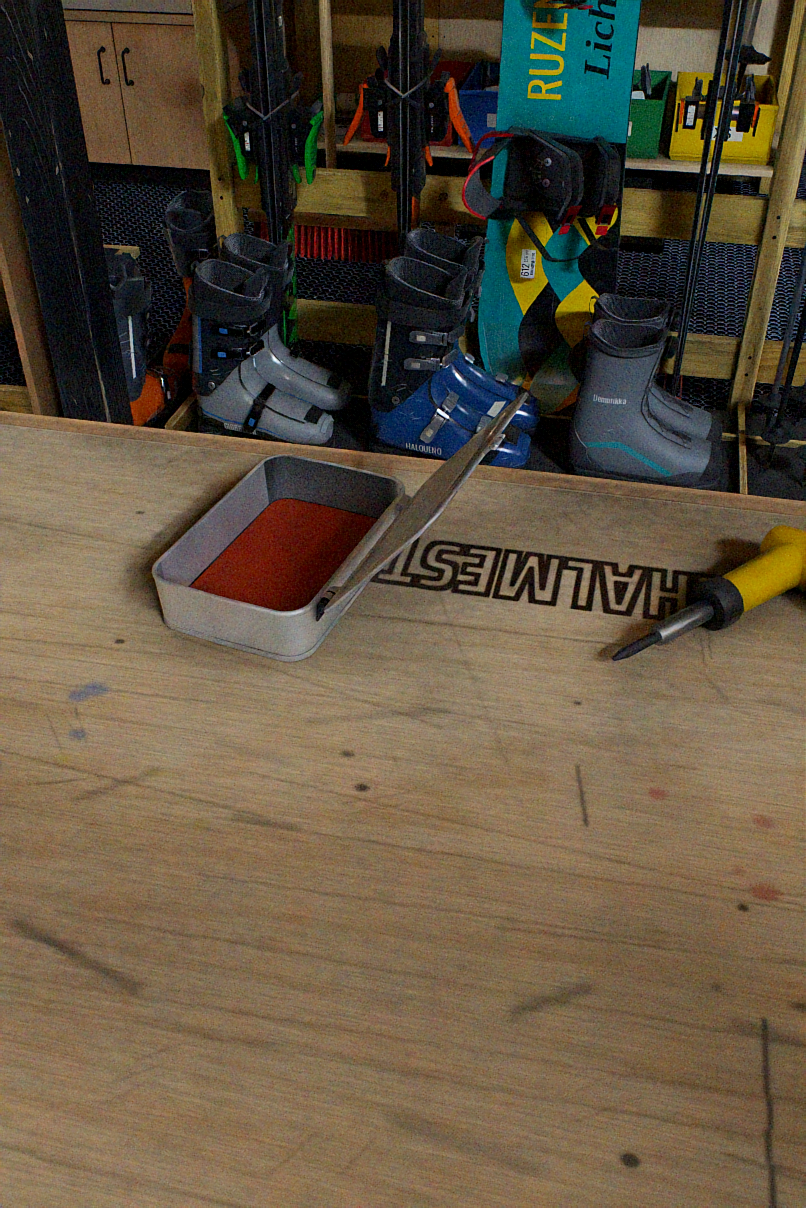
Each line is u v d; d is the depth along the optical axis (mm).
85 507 667
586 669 548
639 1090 376
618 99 2115
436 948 420
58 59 1814
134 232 3497
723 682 540
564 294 2351
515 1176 353
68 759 500
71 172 1902
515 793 483
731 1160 357
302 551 623
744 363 2390
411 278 2123
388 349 2112
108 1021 397
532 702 529
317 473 650
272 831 466
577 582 605
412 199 2229
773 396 2309
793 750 503
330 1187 351
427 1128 366
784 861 453
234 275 2209
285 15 3887
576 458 2196
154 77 3598
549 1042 390
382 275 2091
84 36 3569
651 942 422
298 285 3159
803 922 429
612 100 2118
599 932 426
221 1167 356
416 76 2094
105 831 467
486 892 441
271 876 448
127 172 3874
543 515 658
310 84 3892
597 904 436
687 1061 384
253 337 2201
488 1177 353
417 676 544
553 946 421
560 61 2100
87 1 3497
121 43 3556
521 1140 362
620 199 2216
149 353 2806
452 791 484
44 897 440
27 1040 391
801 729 514
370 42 3878
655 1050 387
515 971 412
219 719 521
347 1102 373
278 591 593
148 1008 401
